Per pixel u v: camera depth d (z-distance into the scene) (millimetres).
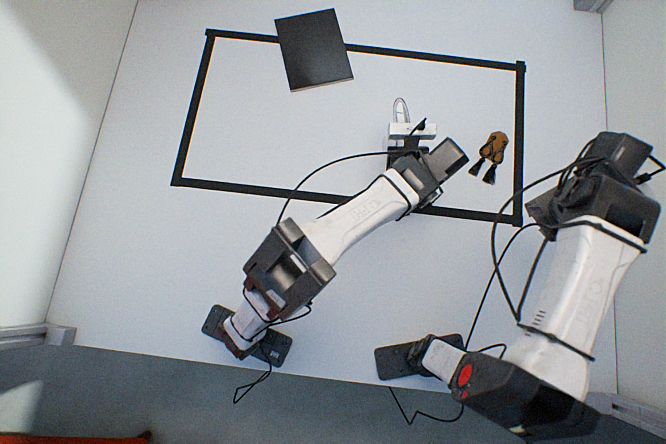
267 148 865
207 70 911
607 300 337
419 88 901
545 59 920
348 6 954
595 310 333
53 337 736
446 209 833
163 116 884
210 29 938
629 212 356
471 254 810
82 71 801
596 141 440
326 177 849
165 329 774
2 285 671
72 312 781
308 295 405
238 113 885
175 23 942
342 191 842
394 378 744
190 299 788
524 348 342
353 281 797
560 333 329
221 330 628
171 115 884
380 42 930
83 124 822
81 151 826
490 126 878
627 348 736
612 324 777
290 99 894
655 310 681
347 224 436
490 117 884
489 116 884
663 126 712
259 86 901
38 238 738
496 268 405
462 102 892
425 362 603
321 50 913
